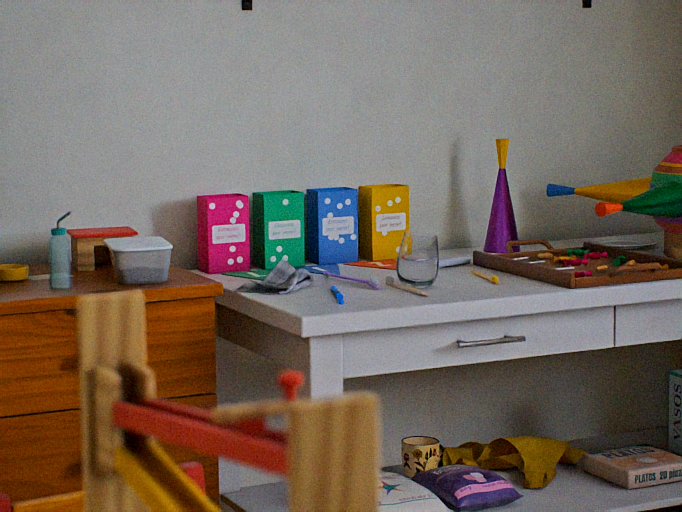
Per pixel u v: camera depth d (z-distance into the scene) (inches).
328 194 144.92
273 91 146.13
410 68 151.84
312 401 40.80
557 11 158.05
